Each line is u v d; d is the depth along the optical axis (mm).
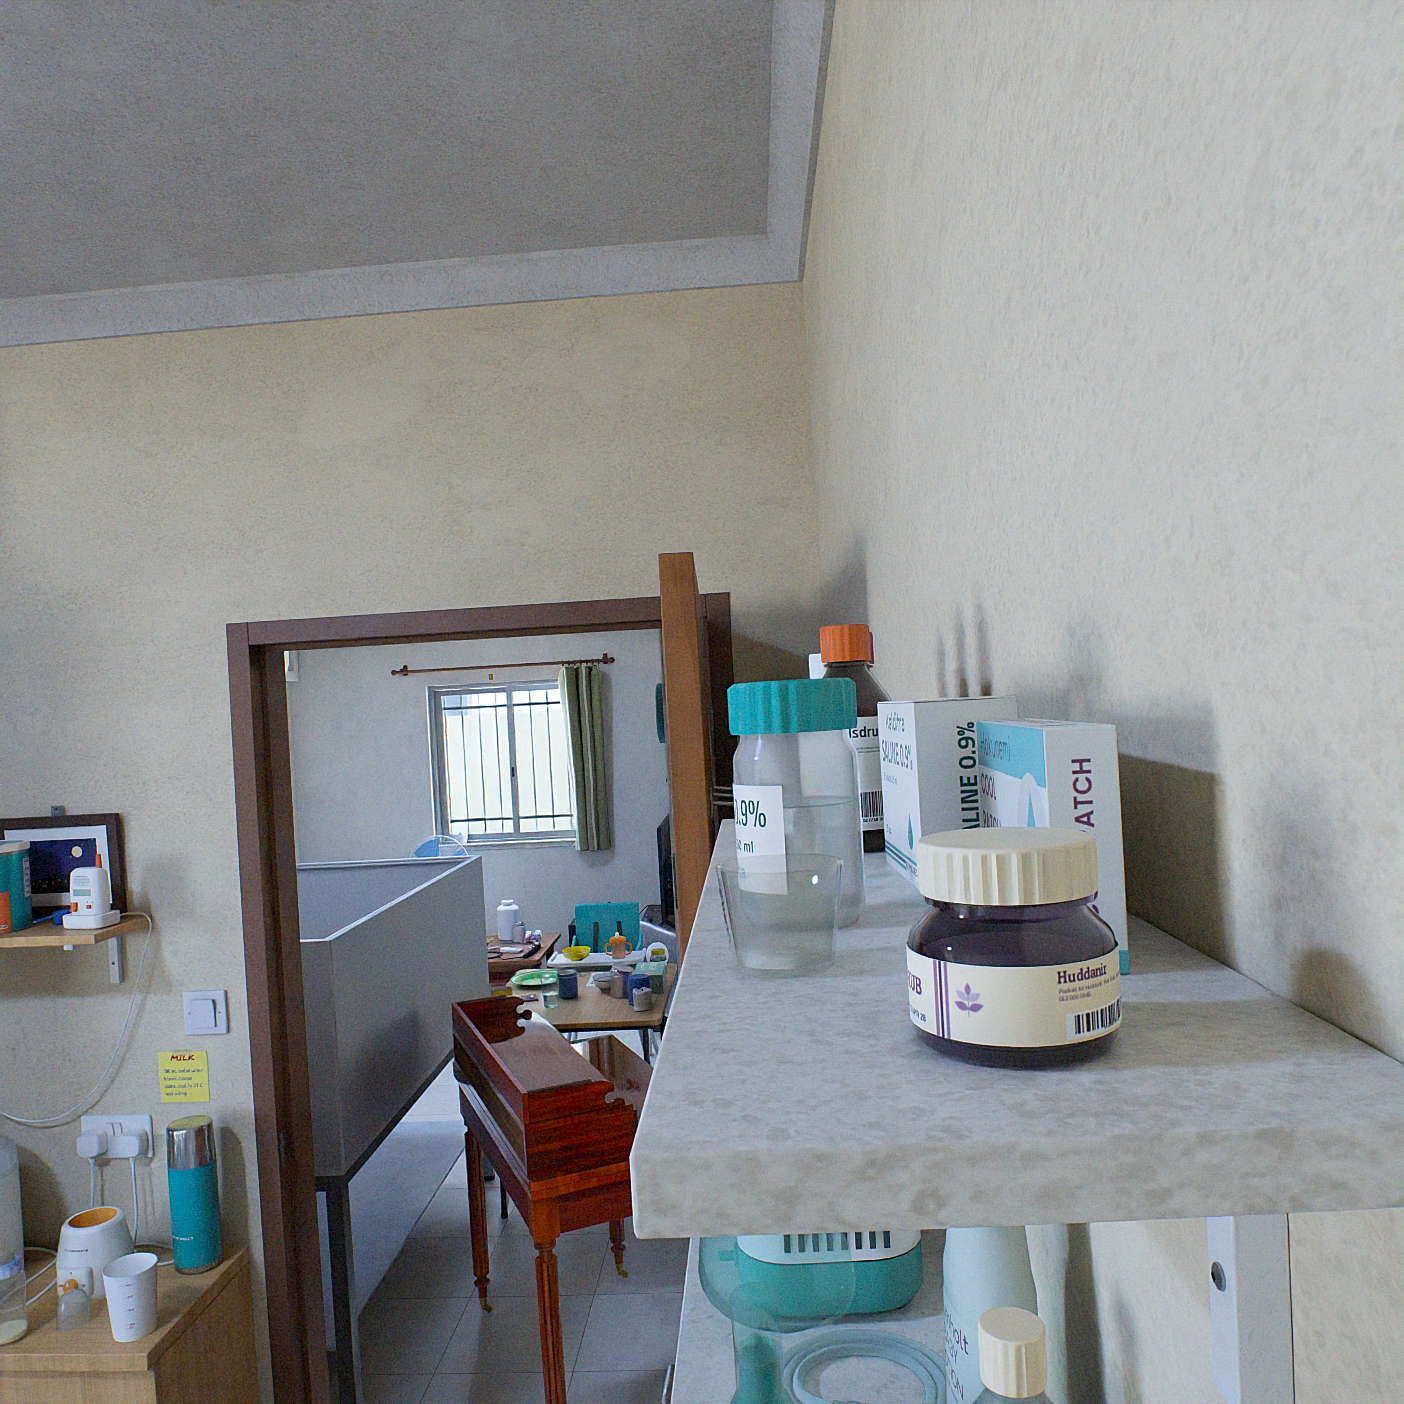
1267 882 296
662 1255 3601
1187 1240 367
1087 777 319
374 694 7280
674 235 1964
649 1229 210
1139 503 377
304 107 1481
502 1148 2707
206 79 1400
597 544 2058
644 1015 3893
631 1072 3160
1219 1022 268
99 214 1745
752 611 2043
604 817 7077
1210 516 319
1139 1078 234
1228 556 309
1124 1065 242
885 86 889
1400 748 230
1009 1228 482
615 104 1523
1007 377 550
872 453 1129
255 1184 2089
